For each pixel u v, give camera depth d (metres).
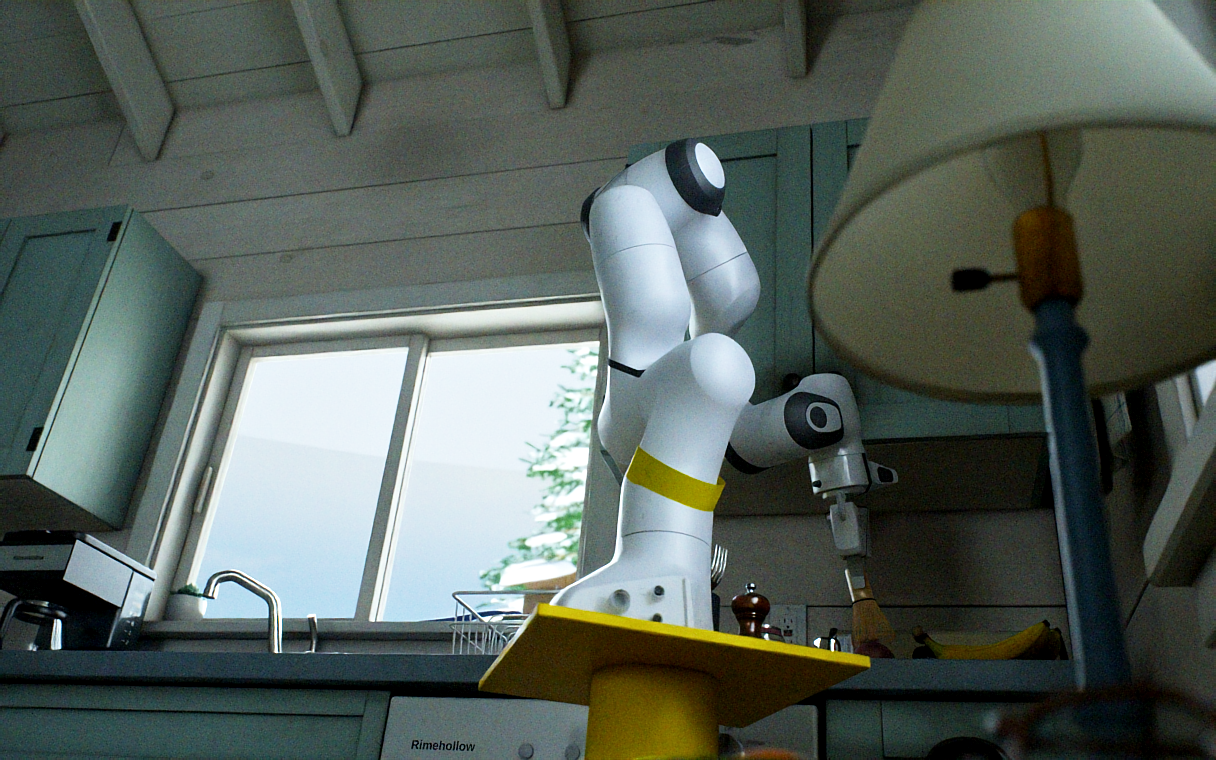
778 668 1.086
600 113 2.846
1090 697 0.296
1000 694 1.306
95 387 2.504
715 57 2.847
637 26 2.915
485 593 1.657
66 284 2.572
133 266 2.652
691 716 1.092
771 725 1.362
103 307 2.544
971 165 0.728
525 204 2.754
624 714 1.089
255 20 3.106
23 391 2.430
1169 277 0.654
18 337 2.523
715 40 2.878
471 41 3.024
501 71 3.033
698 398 1.227
